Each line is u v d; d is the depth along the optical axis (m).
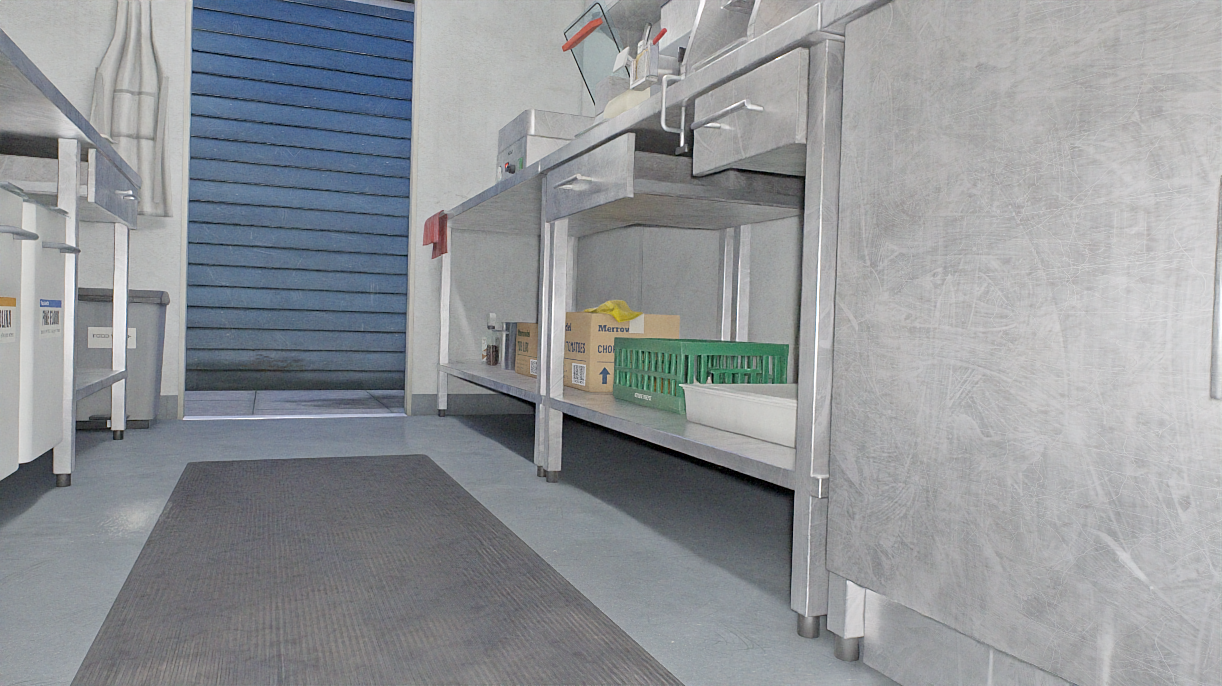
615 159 1.779
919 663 1.008
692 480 2.358
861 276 1.043
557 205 2.131
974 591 0.868
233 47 4.583
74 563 1.422
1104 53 0.745
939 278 0.922
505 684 0.994
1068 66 0.778
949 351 0.906
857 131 1.056
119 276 2.750
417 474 2.304
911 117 0.967
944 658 0.971
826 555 1.097
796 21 1.170
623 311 2.471
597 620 1.217
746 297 2.478
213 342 4.589
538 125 2.790
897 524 0.975
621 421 1.790
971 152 0.883
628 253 3.420
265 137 4.660
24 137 2.004
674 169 1.798
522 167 2.809
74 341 2.023
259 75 4.638
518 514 1.881
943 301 0.916
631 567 1.499
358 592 1.308
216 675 0.995
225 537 1.603
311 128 4.763
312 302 4.785
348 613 1.215
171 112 3.296
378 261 4.923
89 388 2.208
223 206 4.589
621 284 3.481
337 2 4.788
